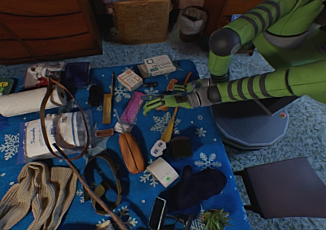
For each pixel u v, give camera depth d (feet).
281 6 2.016
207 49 6.402
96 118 3.067
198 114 3.168
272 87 1.514
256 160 4.894
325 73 1.251
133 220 2.398
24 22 4.663
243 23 1.950
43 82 2.964
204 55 6.567
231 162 4.877
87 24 5.112
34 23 4.696
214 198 2.561
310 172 3.460
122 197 2.528
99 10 6.316
